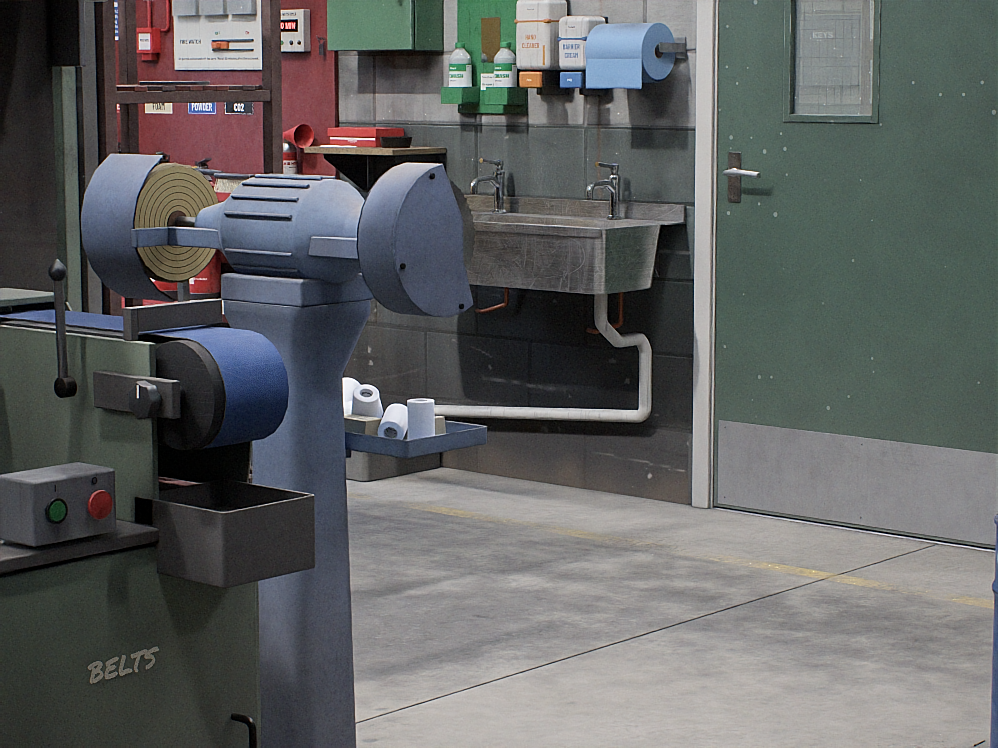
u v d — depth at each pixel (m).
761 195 6.458
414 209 3.308
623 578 5.773
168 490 2.727
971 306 6.046
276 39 5.473
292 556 2.669
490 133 7.116
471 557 6.027
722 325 6.596
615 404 6.890
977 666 4.913
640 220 6.709
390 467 7.206
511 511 6.656
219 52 7.863
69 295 5.067
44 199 3.257
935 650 5.049
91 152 5.067
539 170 6.998
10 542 2.584
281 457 3.572
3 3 3.173
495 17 7.037
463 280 3.403
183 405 2.632
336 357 3.573
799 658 4.983
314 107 7.596
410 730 4.445
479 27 7.086
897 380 6.222
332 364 3.573
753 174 6.397
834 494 6.397
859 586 5.677
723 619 5.339
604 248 6.376
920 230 6.125
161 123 8.124
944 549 6.114
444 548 6.141
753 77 6.435
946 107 6.034
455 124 7.212
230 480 2.787
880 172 6.190
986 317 6.019
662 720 4.509
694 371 6.660
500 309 7.165
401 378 7.483
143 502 2.674
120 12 5.820
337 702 3.646
